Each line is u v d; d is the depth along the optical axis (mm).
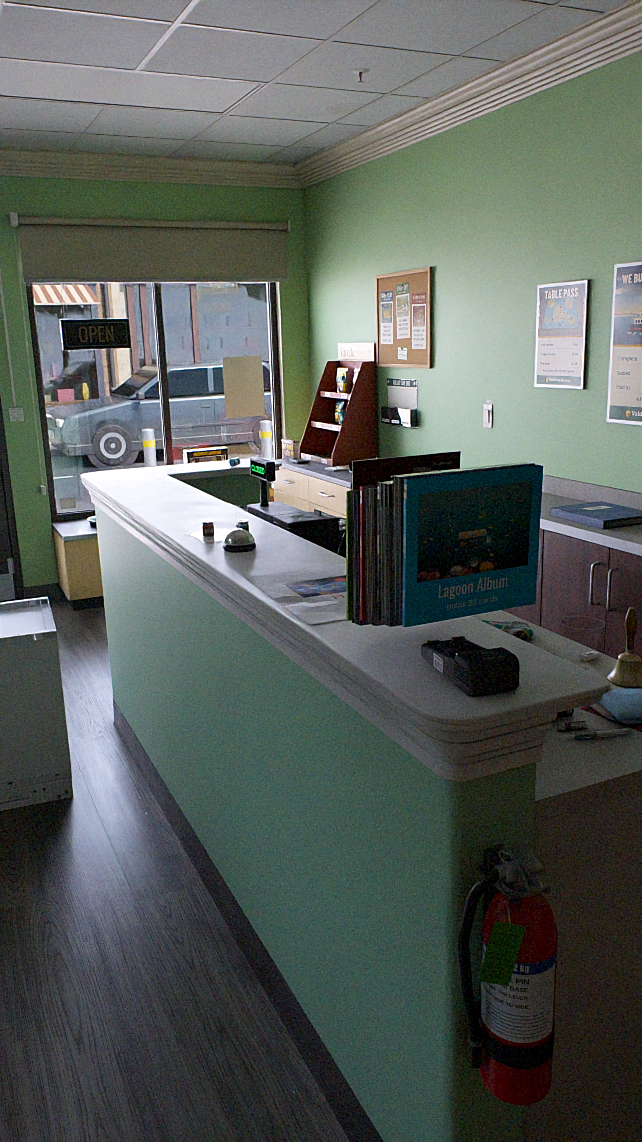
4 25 3170
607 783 1451
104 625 5259
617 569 3139
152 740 3200
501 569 1365
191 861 2831
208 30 3287
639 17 3156
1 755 3137
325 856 1771
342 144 5192
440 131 4444
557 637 2132
